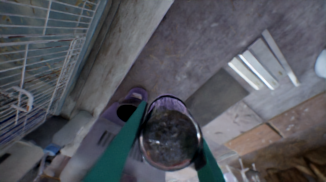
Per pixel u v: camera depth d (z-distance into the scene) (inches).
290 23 36.76
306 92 51.09
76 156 31.87
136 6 10.63
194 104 56.43
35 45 12.71
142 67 46.43
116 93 54.05
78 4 10.52
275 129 69.18
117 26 11.58
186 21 37.18
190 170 96.28
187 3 34.59
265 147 75.51
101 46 12.74
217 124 64.02
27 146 13.95
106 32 11.95
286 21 36.49
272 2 33.95
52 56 13.36
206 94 52.76
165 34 39.46
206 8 35.15
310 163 75.60
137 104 39.98
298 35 38.61
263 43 39.60
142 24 11.43
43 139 15.37
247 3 34.23
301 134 67.30
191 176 102.94
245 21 36.77
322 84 48.66
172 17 36.66
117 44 12.55
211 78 48.32
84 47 9.67
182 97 54.38
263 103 55.16
